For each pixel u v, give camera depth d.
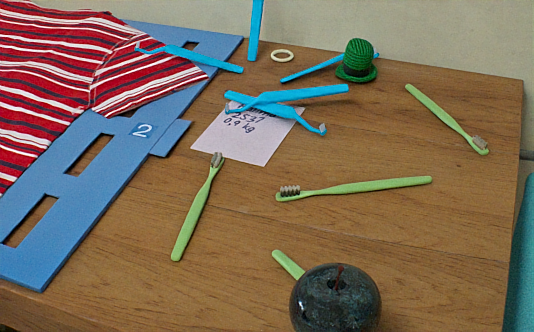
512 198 0.794
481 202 0.789
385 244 0.731
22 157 0.836
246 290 0.673
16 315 0.750
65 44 1.091
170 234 0.741
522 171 1.122
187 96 0.971
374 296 0.570
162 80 1.000
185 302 0.656
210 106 0.964
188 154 0.868
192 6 1.158
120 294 0.661
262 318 0.641
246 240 0.736
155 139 0.880
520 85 1.019
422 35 1.063
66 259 0.696
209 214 0.771
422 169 0.845
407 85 1.005
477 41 1.040
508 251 0.717
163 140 0.879
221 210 0.777
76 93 0.966
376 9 1.065
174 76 1.011
